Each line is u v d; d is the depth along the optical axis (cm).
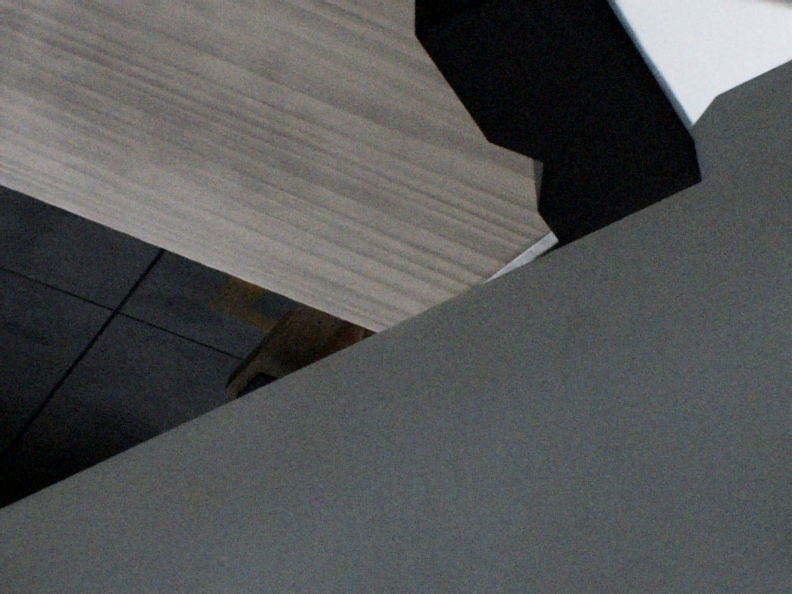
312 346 210.7
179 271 233.8
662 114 7.7
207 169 30.1
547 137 7.8
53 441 315.8
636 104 7.6
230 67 26.9
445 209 29.4
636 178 7.9
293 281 33.5
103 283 243.8
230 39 26.2
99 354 269.7
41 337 269.0
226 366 261.5
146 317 251.4
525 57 7.5
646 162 7.8
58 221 228.5
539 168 8.0
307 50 25.9
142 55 27.2
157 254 232.1
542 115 7.7
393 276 32.2
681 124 7.7
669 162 7.8
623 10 7.2
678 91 7.4
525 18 7.4
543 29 7.4
